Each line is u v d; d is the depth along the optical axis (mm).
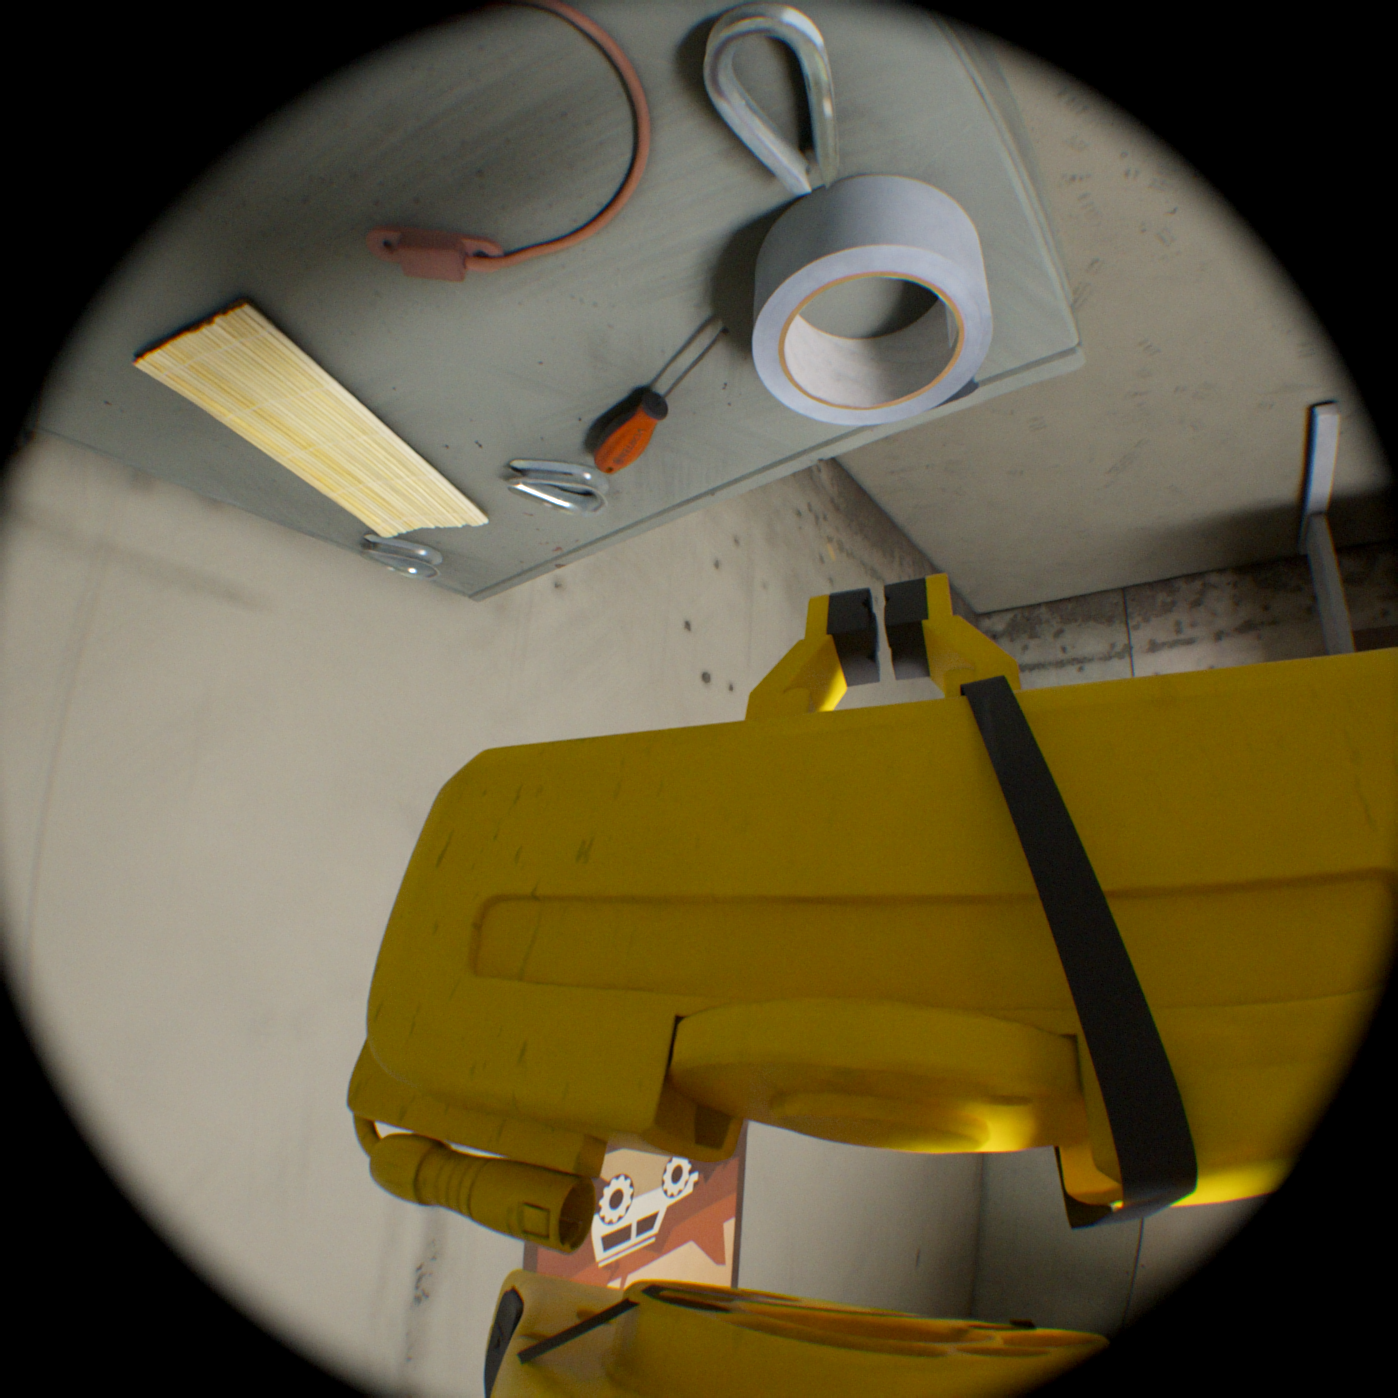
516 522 550
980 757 101
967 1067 65
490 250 289
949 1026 68
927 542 1900
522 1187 95
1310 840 74
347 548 610
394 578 675
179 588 515
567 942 110
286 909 560
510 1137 102
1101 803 89
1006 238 266
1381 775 73
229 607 547
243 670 552
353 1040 590
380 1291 562
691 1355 56
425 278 295
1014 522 1753
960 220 250
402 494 498
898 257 239
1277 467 1362
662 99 221
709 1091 94
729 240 284
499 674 765
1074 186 830
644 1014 94
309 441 435
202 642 527
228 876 525
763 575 1244
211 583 536
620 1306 67
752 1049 74
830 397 325
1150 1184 52
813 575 1402
